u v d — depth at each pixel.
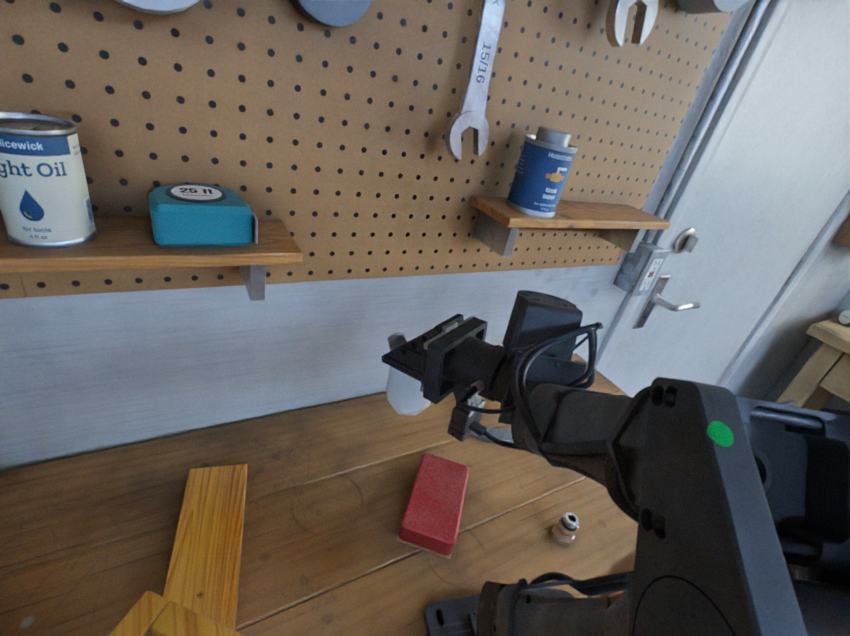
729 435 0.135
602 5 0.528
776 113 0.882
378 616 0.436
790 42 0.783
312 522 0.507
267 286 0.536
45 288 0.402
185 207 0.357
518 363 0.360
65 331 0.452
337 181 0.484
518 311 0.422
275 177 0.449
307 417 0.647
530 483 0.624
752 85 0.796
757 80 0.795
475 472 0.621
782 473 0.168
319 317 0.599
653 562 0.147
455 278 0.686
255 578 0.443
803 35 0.790
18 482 0.479
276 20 0.380
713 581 0.122
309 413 0.654
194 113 0.387
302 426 0.630
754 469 0.130
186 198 0.367
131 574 0.424
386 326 0.669
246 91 0.397
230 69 0.382
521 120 0.560
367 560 0.482
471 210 0.598
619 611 0.181
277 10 0.376
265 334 0.571
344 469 0.580
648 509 0.158
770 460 0.168
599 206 0.693
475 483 0.604
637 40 0.539
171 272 0.449
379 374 0.718
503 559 0.515
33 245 0.323
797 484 0.168
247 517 0.497
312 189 0.475
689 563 0.132
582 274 0.848
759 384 1.987
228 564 0.432
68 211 0.326
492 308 0.770
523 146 0.546
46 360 0.458
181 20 0.350
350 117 0.454
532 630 0.264
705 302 1.210
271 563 0.459
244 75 0.390
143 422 0.553
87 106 0.350
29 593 0.395
